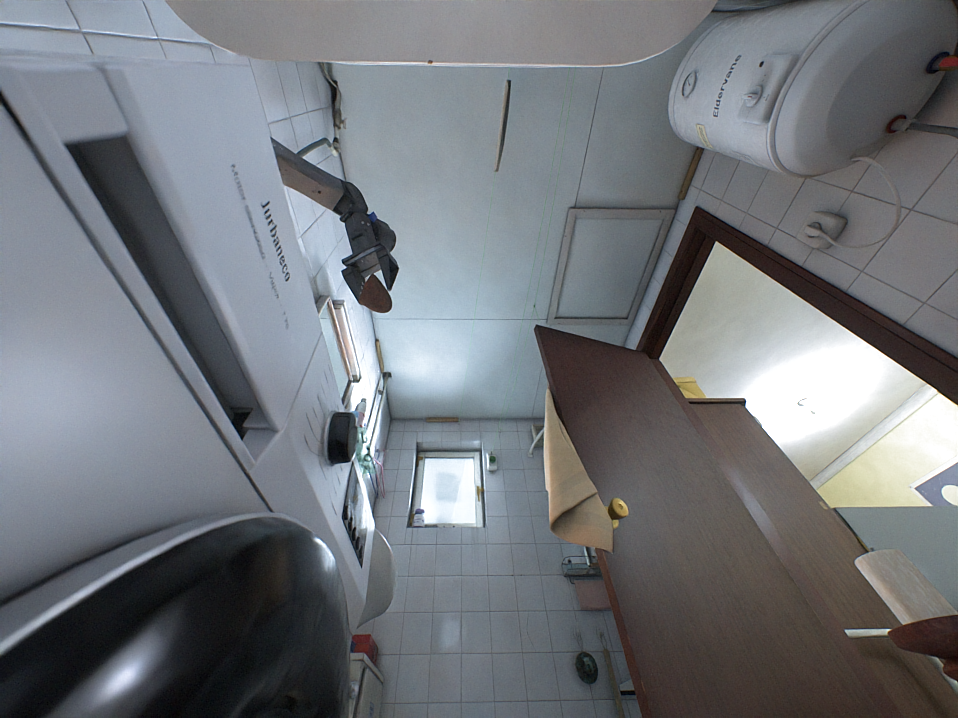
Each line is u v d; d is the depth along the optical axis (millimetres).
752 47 844
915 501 3019
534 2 529
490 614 1651
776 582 1029
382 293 670
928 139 752
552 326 2044
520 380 2323
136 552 117
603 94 1344
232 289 180
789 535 1434
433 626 1613
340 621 263
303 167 672
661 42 560
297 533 202
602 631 1572
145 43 558
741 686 789
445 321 2011
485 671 1495
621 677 1486
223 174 174
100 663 88
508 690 1450
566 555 1857
